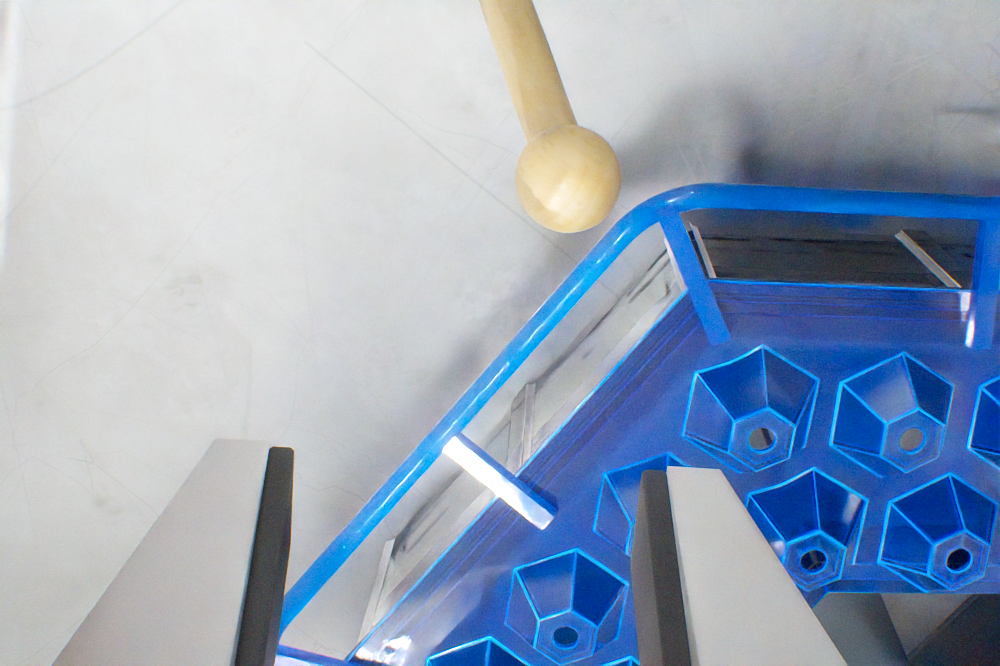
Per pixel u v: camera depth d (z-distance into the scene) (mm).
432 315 398
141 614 156
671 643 162
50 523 412
